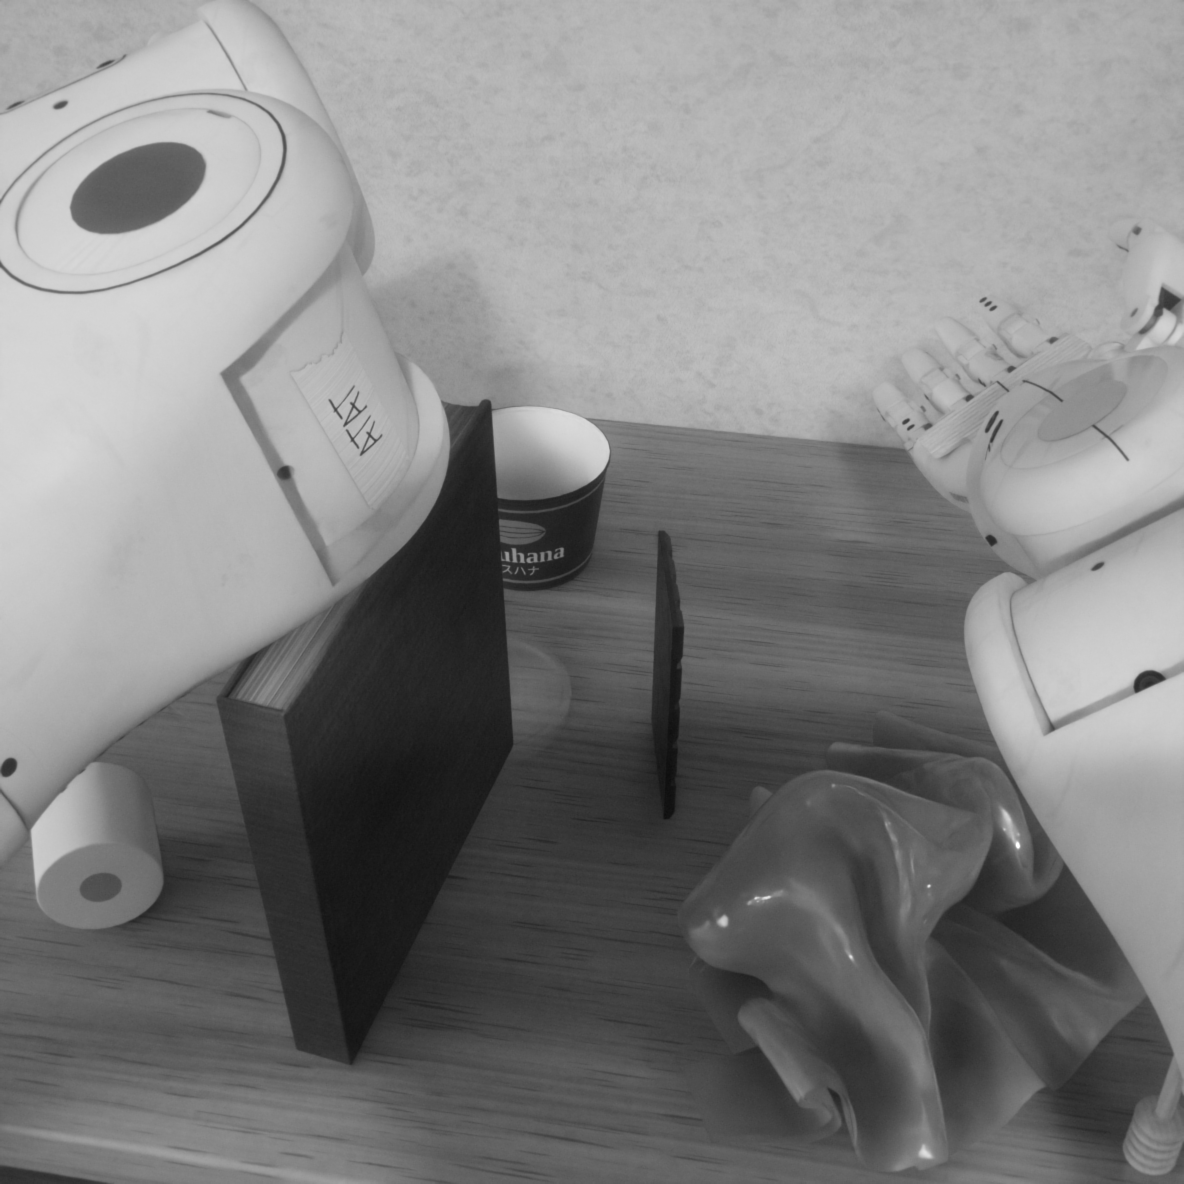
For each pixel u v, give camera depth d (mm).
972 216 958
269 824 605
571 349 1058
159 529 338
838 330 1017
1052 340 680
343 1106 685
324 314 360
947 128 929
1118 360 514
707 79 935
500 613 768
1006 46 896
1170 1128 648
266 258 336
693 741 851
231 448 343
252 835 613
